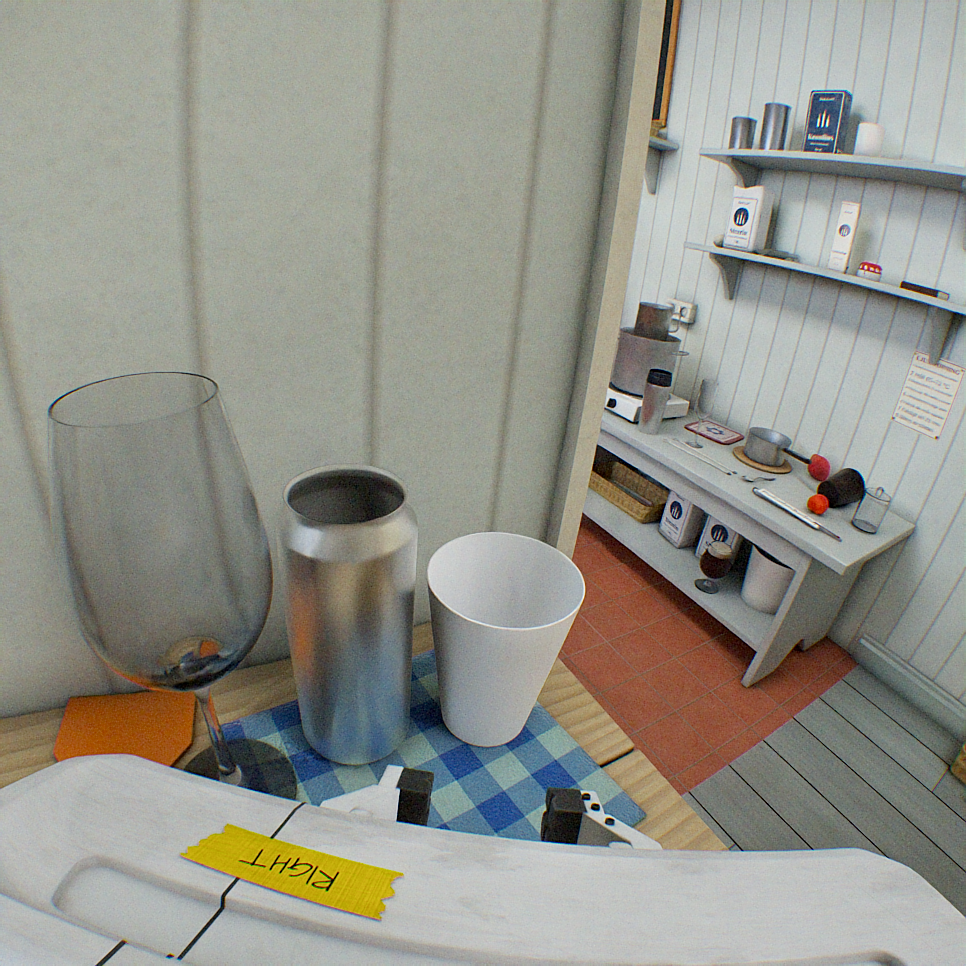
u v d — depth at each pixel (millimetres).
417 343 308
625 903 83
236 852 85
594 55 265
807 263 1467
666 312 1711
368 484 270
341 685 252
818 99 1183
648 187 1935
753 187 1429
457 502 378
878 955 64
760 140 1354
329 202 248
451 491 371
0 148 168
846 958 65
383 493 273
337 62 215
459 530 392
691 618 1668
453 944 71
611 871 94
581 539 2051
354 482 270
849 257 1264
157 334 240
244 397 276
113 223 207
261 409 284
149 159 201
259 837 91
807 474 1544
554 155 287
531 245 310
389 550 225
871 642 1448
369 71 224
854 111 1190
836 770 1137
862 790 1078
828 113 1172
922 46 956
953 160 998
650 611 1690
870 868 89
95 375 234
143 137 195
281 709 324
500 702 283
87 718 291
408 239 276
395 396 318
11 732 273
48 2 148
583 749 319
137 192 206
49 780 86
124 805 91
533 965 69
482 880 89
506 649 255
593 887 88
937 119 997
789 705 1338
